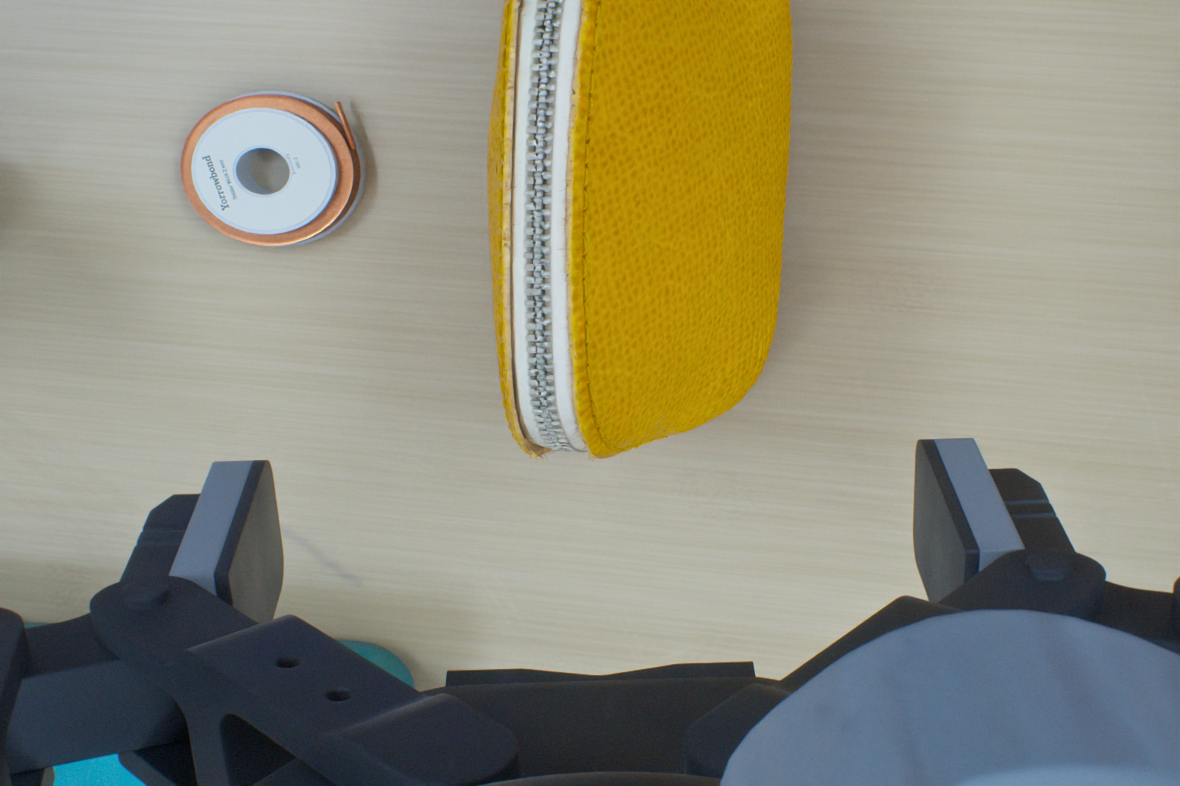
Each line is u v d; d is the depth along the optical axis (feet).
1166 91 1.520
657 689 0.704
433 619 1.738
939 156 1.565
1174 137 1.526
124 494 1.773
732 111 1.427
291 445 1.730
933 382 1.604
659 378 1.408
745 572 1.671
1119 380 1.574
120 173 1.708
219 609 0.762
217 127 1.649
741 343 1.527
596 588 1.701
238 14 1.656
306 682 0.681
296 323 1.705
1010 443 1.602
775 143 1.510
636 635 1.703
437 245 1.664
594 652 1.714
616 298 1.328
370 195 1.667
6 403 1.777
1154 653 0.332
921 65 1.553
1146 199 1.540
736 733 0.630
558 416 1.333
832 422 1.628
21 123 1.717
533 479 1.691
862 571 1.650
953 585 0.826
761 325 1.551
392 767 0.618
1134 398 1.574
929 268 1.585
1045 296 1.572
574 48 1.261
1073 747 0.294
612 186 1.301
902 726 0.309
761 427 1.641
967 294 1.584
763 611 1.675
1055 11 1.524
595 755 0.667
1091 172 1.544
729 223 1.448
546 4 1.264
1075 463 1.595
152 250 1.717
